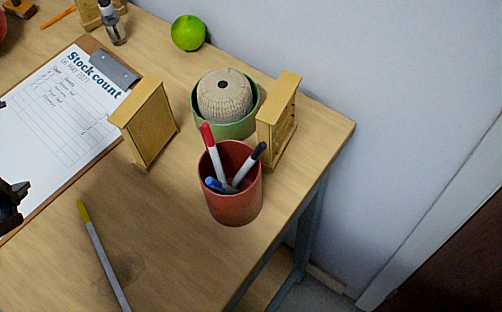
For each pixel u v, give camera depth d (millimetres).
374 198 785
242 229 549
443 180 621
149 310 502
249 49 684
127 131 507
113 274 519
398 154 644
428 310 1024
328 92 640
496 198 578
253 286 1171
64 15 764
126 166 602
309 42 584
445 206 640
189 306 503
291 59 636
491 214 610
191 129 629
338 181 823
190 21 661
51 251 543
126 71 674
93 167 604
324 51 579
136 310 503
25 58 718
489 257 693
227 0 625
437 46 458
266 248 537
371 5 473
